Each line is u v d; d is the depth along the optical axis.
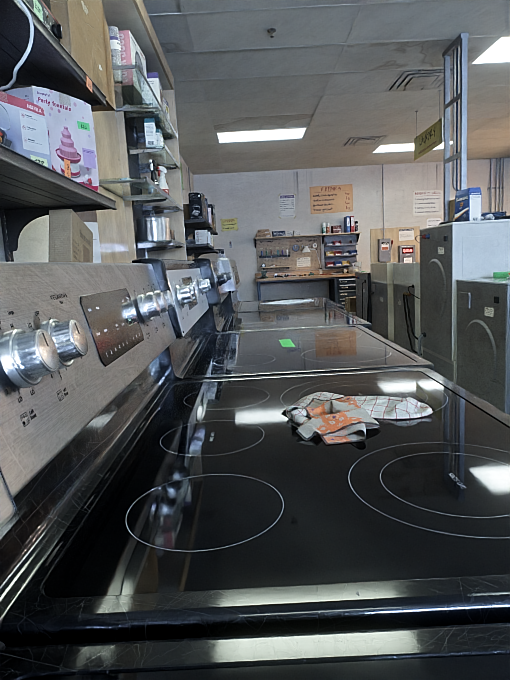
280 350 1.407
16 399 0.385
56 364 0.400
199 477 0.586
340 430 0.703
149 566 0.416
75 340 0.453
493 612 0.351
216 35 3.710
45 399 0.430
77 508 0.519
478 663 0.300
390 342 1.430
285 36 3.790
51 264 0.532
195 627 0.352
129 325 0.749
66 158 1.637
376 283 5.718
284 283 9.536
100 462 0.630
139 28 3.010
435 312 3.780
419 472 0.567
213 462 0.629
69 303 0.548
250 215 9.344
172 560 0.423
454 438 0.666
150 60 3.478
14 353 0.376
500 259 3.430
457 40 3.942
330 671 0.300
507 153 8.822
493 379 2.966
